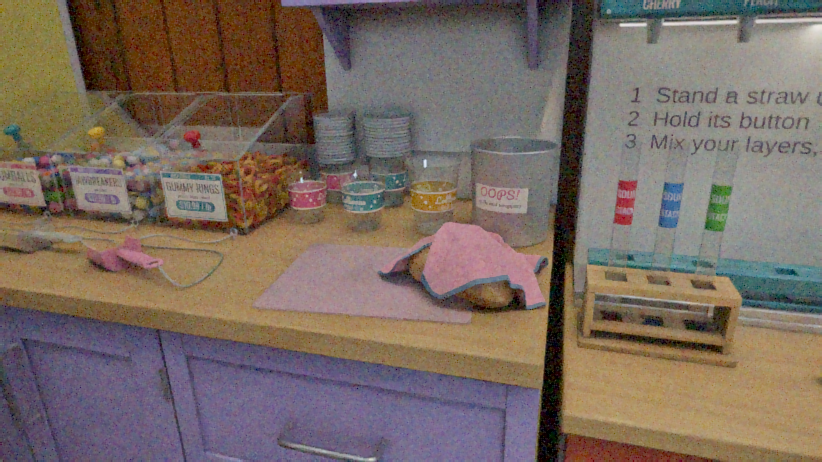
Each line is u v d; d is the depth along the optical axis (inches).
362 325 23.92
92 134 36.50
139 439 30.86
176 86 48.90
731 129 29.45
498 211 31.69
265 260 31.31
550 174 31.58
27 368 31.33
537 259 29.00
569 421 21.63
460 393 23.01
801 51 27.35
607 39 29.71
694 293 23.97
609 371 24.11
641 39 29.23
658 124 30.42
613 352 25.55
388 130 37.81
